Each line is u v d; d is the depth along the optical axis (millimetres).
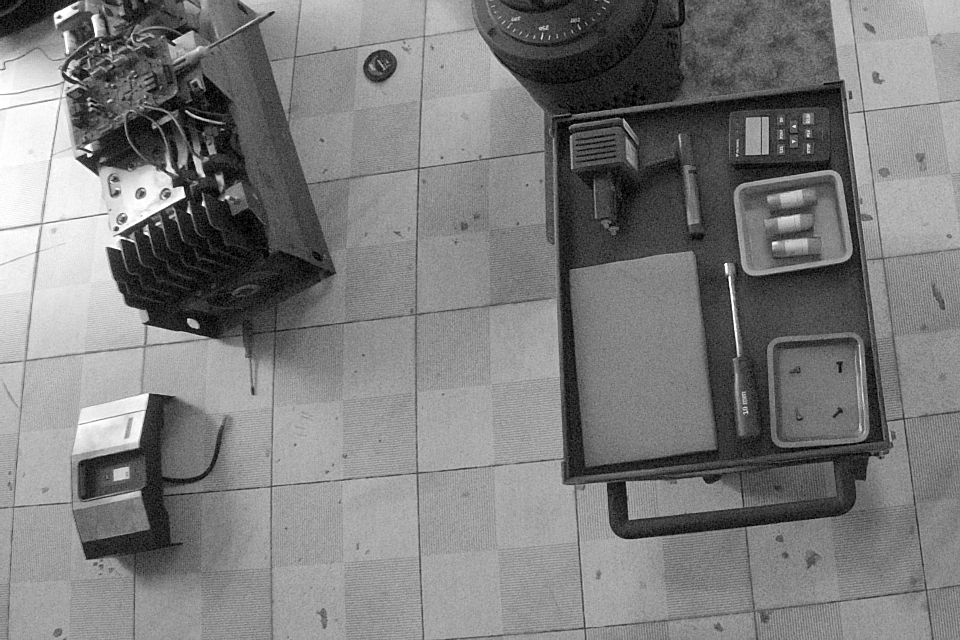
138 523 1429
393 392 1578
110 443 1455
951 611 1486
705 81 1737
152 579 1478
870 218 1672
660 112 1096
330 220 1667
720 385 1009
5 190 1683
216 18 1597
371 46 1769
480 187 1686
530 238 1659
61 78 1754
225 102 1547
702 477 1481
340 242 1655
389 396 1576
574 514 1524
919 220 1671
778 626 1478
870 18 1784
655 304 1016
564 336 1014
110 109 1417
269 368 1587
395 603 1478
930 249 1656
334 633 1461
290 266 1567
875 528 1523
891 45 1768
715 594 1491
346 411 1568
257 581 1482
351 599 1478
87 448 1451
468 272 1640
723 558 1507
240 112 1536
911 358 1602
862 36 1773
